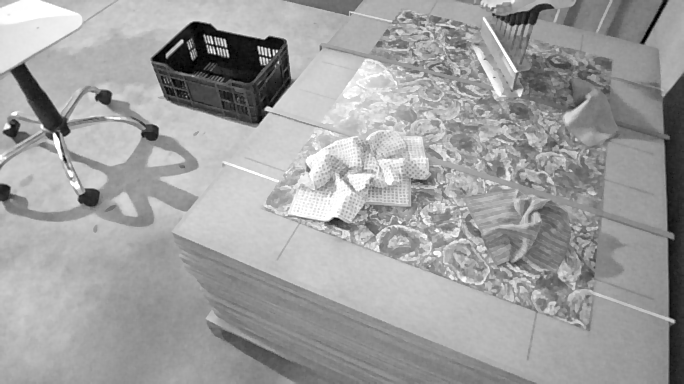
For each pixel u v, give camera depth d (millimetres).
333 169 984
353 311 796
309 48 2241
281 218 911
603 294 801
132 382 1217
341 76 1210
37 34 1364
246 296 952
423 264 842
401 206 929
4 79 2104
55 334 1301
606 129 1070
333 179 963
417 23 1382
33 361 1249
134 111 1942
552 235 875
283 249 864
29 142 1608
